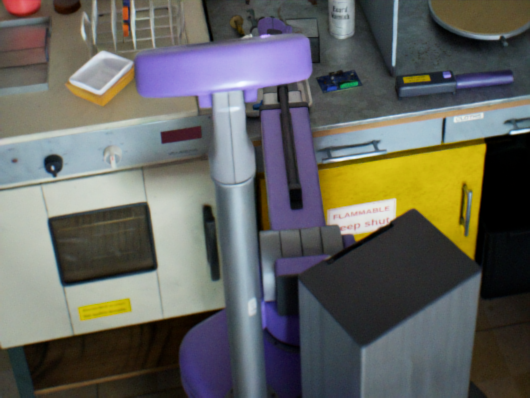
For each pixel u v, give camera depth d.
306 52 1.277
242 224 1.384
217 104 1.259
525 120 2.437
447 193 2.528
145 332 2.754
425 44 2.505
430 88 2.327
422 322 1.435
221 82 1.224
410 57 2.465
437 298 1.430
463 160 2.475
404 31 2.550
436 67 2.432
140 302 2.439
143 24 2.406
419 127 2.380
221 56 1.223
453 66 2.434
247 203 1.369
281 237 1.694
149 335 2.746
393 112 2.304
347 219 2.507
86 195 2.219
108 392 2.713
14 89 2.202
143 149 2.181
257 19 2.325
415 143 2.406
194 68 1.222
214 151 1.319
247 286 1.455
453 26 2.505
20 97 2.199
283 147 1.886
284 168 1.844
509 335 2.833
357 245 1.525
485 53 2.472
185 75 1.224
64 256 2.595
